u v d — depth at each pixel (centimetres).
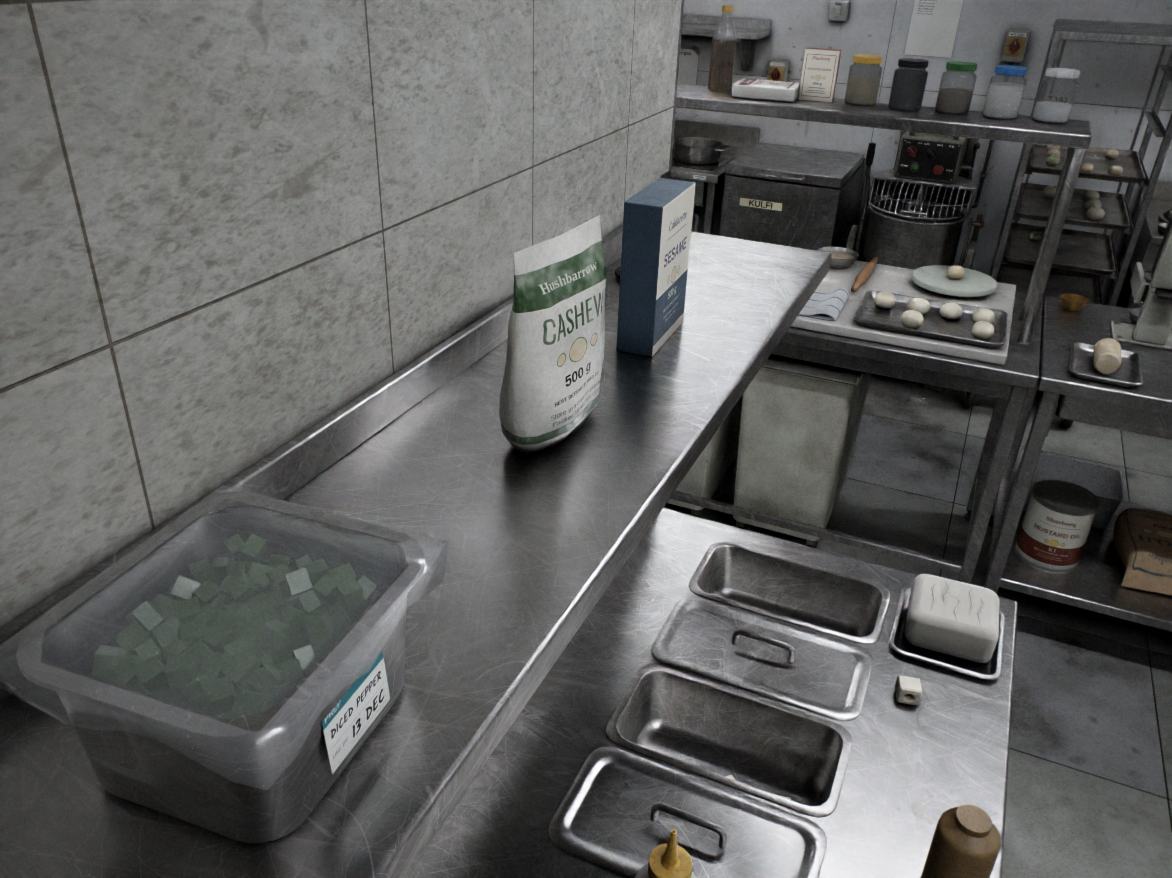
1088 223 372.3
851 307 277.4
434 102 87.6
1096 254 403.0
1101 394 240.5
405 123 84.2
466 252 99.2
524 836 116.7
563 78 110.9
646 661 145.0
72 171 55.3
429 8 83.7
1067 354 258.6
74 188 55.7
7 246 52.7
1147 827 224.8
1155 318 261.8
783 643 144.3
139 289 61.5
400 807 51.5
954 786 125.9
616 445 88.1
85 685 45.0
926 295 288.6
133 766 48.6
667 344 109.9
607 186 130.9
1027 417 314.6
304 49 70.5
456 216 95.7
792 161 442.0
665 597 159.1
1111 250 400.6
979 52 432.0
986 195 456.4
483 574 70.0
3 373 54.2
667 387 99.6
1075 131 239.9
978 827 98.6
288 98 70.1
